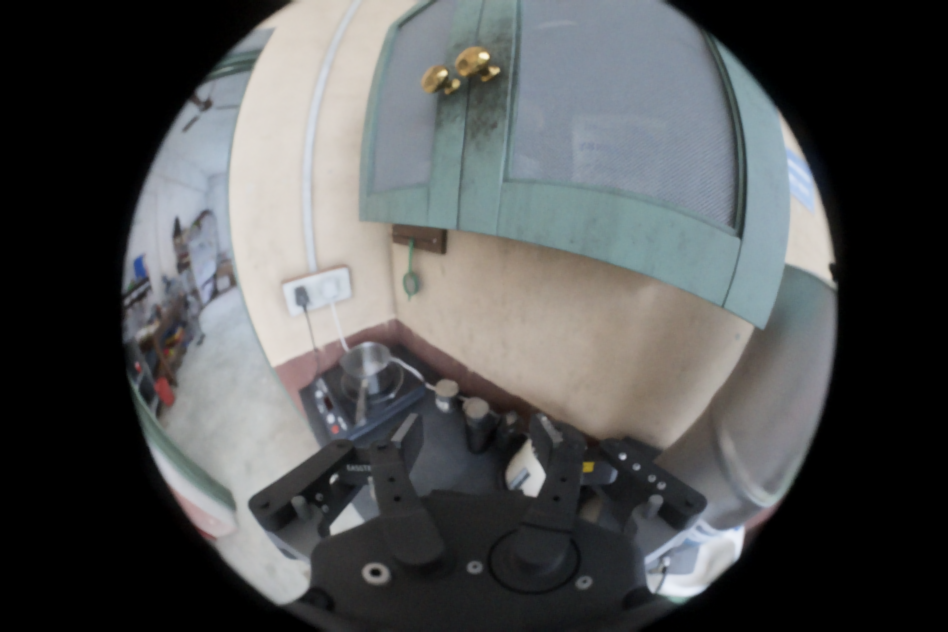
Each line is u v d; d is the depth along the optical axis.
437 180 0.185
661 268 0.095
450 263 0.566
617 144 0.093
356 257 0.658
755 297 0.051
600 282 0.338
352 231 0.610
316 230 0.507
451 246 0.545
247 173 0.250
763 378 0.064
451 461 0.475
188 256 1.278
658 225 0.089
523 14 0.057
